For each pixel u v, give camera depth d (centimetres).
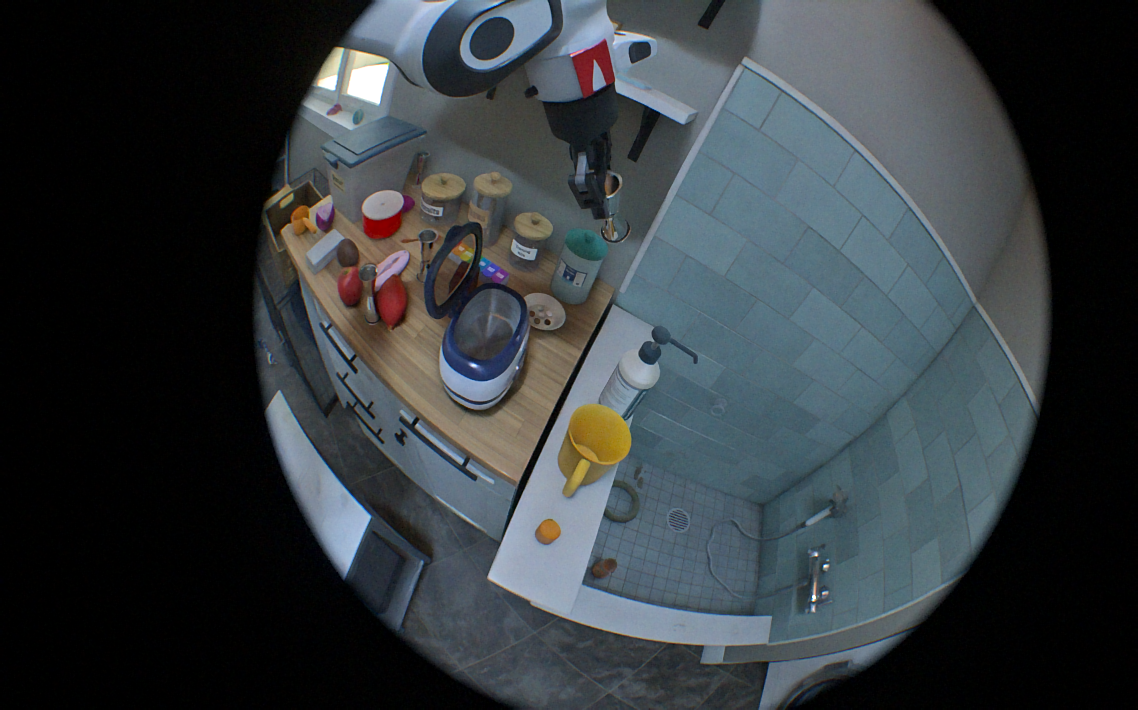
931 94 41.5
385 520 71.0
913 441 70.7
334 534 20.7
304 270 36.9
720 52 53.9
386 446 77.0
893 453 77.0
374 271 41.9
